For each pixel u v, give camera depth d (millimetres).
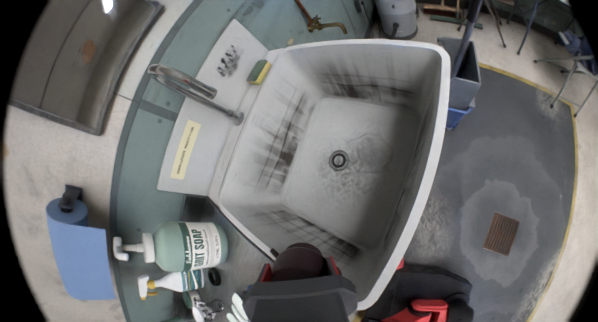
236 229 461
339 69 540
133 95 292
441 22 1002
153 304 405
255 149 595
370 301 246
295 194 758
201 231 404
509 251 508
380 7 961
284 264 192
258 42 542
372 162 619
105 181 269
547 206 381
